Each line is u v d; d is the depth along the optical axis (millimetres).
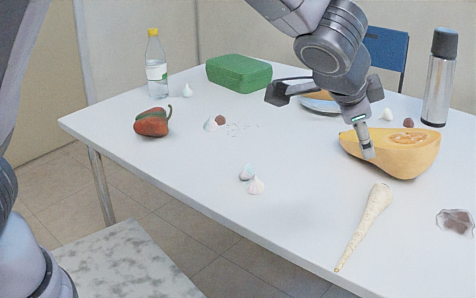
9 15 288
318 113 1127
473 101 1950
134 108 1187
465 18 1813
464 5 1788
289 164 894
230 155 934
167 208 1953
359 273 602
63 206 1958
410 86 2179
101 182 1231
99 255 799
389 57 1788
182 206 1966
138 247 824
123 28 2619
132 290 717
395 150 760
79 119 1131
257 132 1032
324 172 862
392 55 1777
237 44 2923
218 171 875
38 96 2282
